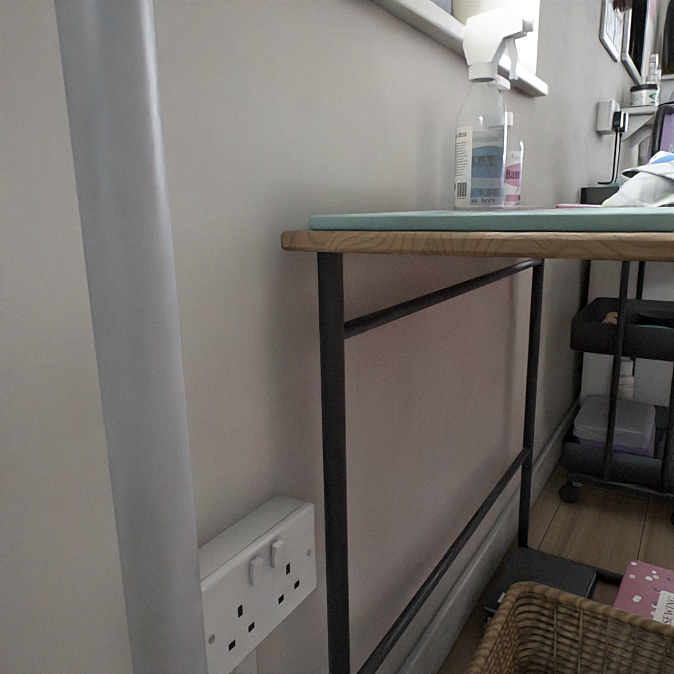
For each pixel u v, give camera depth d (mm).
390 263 674
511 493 1299
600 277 1749
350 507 652
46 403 327
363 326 526
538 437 1487
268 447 509
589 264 1894
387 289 674
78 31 124
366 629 721
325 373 494
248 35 435
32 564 330
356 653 703
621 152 2278
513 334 1173
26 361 315
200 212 412
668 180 721
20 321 310
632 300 1647
